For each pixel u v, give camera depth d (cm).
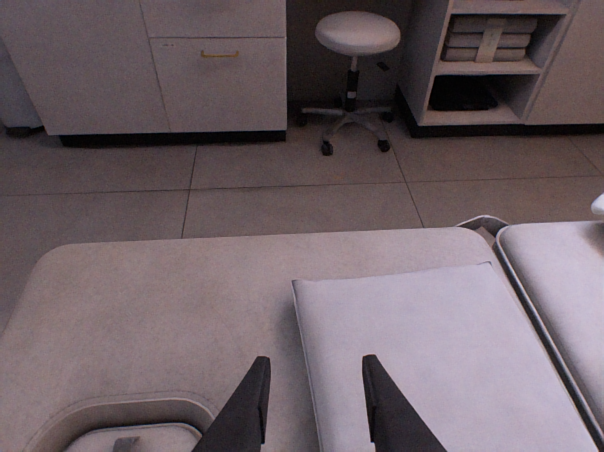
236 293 59.4
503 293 53.2
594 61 175.0
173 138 190.1
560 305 60.9
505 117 196.3
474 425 39.9
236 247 66.3
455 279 54.0
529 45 185.7
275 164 184.1
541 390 43.0
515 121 195.1
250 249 66.1
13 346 53.3
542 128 205.5
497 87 213.0
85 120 172.2
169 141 191.0
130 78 161.6
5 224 153.1
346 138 200.3
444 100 195.5
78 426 47.7
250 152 189.6
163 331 54.8
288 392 49.8
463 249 67.5
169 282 60.5
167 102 170.0
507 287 63.3
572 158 195.3
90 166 178.5
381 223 160.5
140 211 160.4
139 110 171.4
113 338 53.9
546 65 176.4
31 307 57.4
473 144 200.6
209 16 148.5
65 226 153.5
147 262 63.2
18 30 145.9
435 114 195.9
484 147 199.1
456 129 201.2
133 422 49.1
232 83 166.9
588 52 171.9
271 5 147.9
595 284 63.1
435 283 53.3
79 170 176.3
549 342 59.1
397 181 178.8
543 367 45.6
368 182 177.6
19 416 47.0
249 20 150.7
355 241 68.2
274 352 53.3
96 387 49.4
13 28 145.3
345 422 41.5
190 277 61.3
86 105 167.7
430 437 11.5
